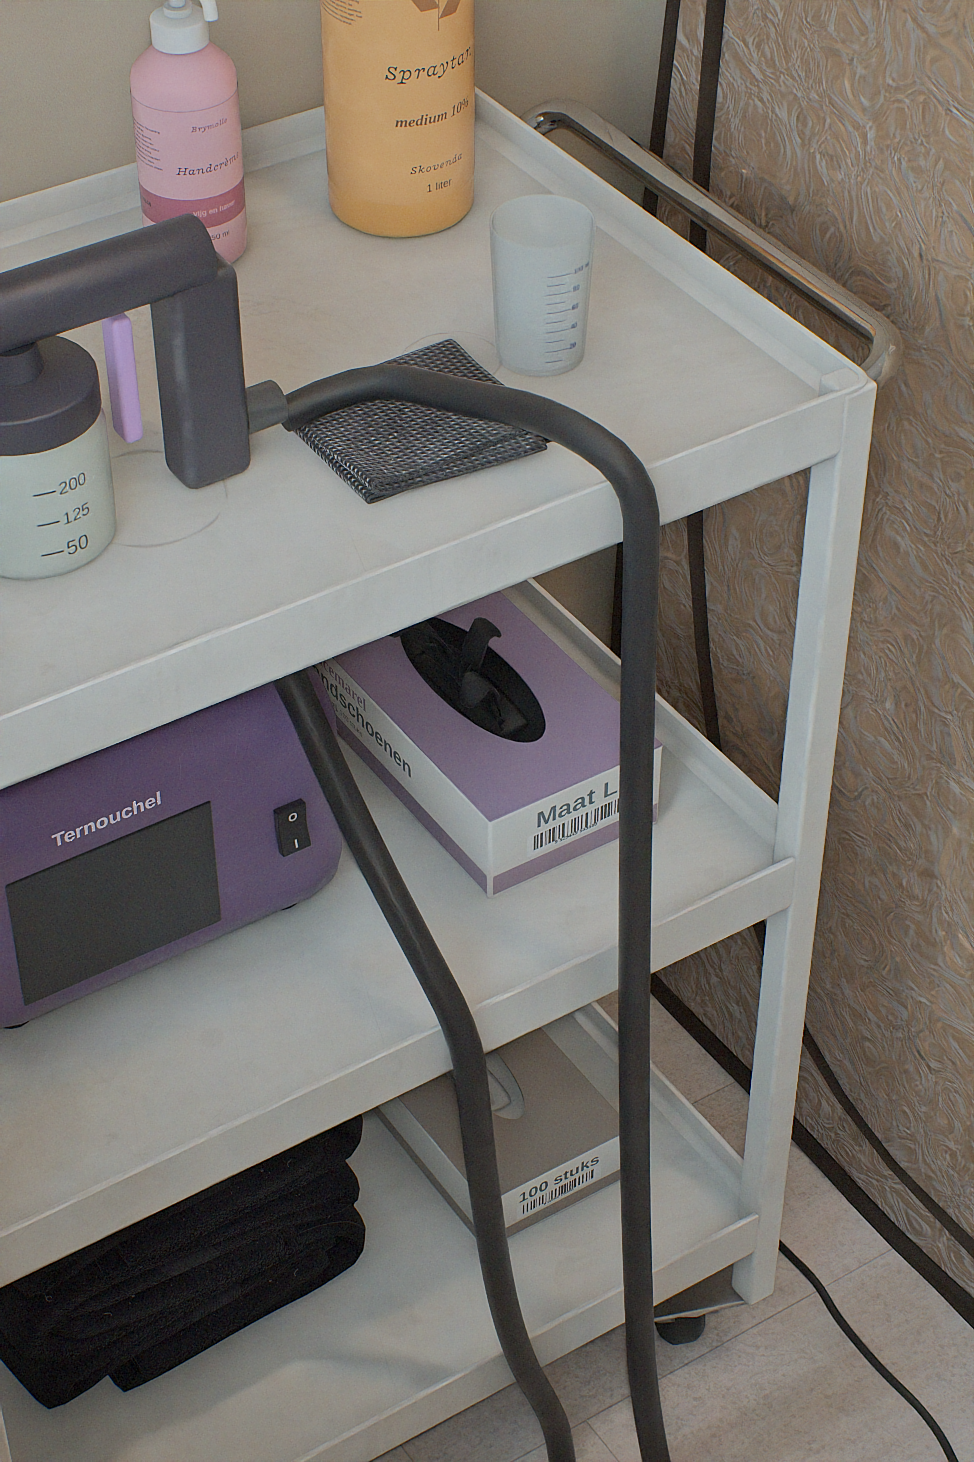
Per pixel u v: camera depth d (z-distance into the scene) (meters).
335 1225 1.727
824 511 1.390
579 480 1.317
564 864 1.573
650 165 1.537
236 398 1.287
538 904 1.549
